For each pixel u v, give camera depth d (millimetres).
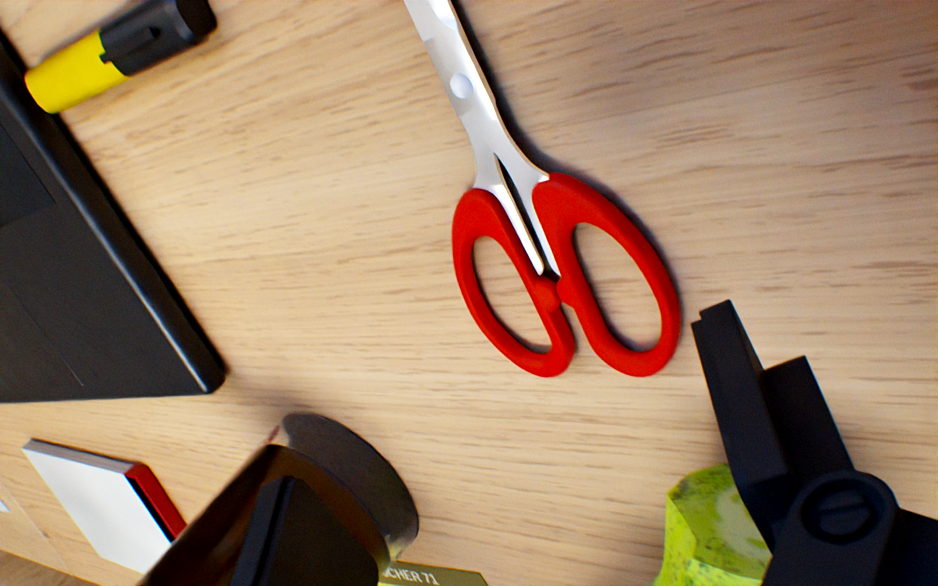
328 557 170
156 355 405
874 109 186
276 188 314
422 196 276
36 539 790
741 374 130
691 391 260
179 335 392
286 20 265
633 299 252
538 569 360
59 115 366
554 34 218
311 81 274
